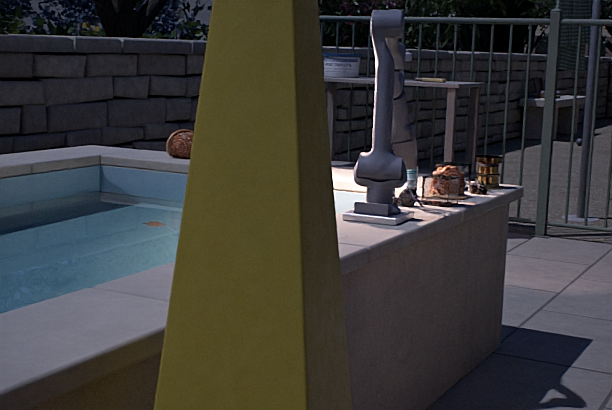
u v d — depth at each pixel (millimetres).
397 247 2167
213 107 1158
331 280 1249
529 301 3704
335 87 5462
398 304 2289
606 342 3201
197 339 1177
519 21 4965
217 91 1156
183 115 5235
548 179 4987
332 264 1255
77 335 1351
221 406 1171
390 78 2309
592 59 5489
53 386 1205
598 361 2999
